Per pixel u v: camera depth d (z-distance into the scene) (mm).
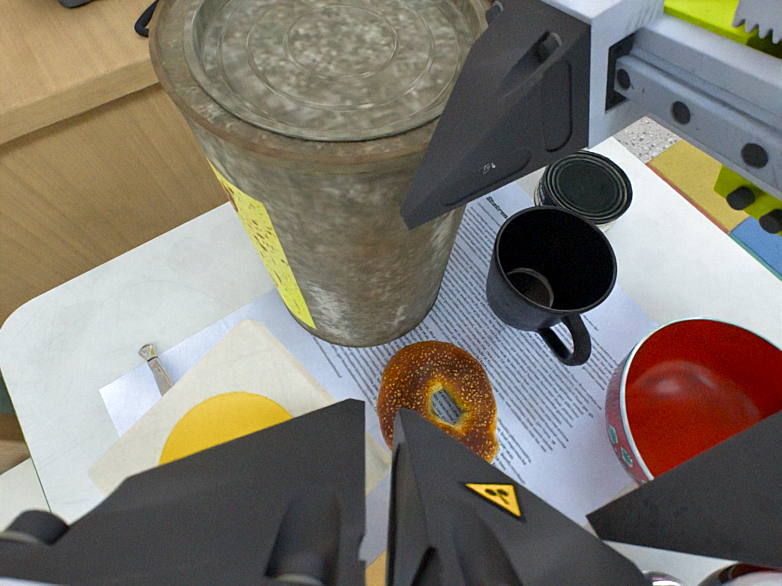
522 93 104
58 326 343
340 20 182
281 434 74
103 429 312
